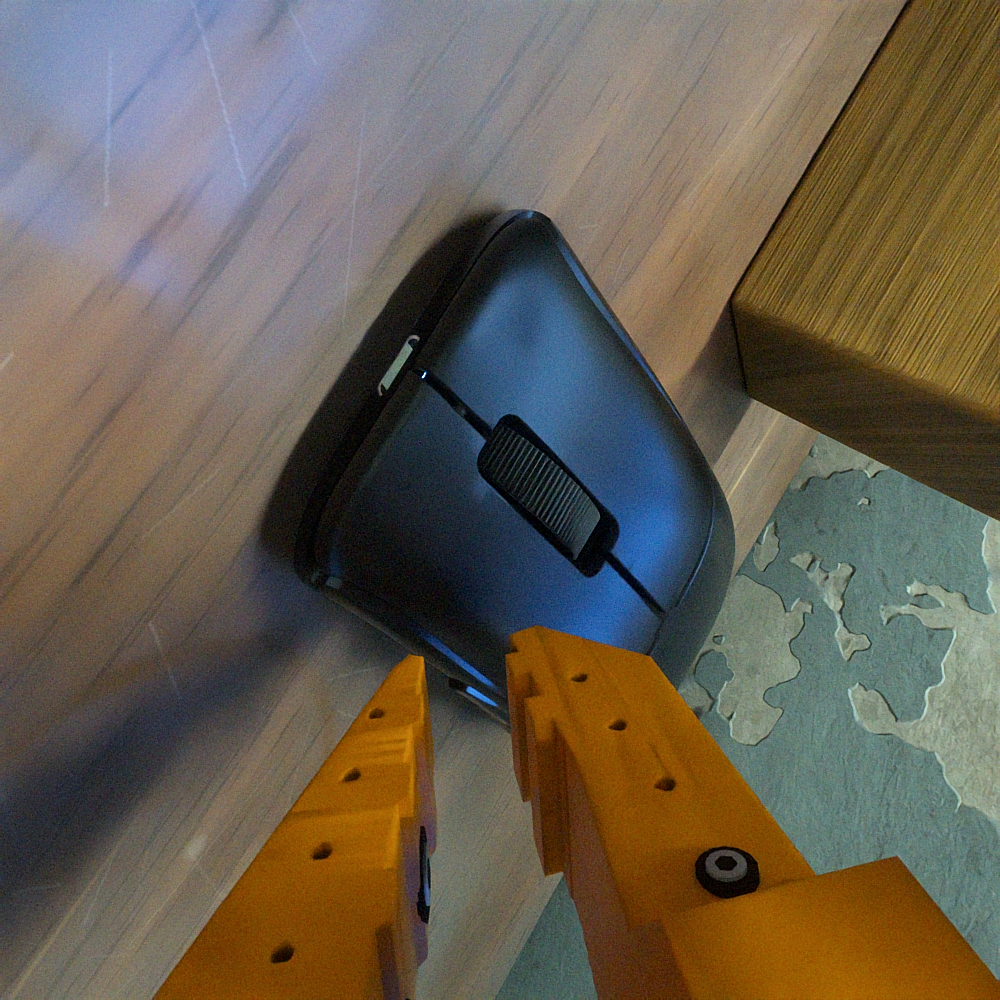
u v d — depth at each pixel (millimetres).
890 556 305
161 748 119
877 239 199
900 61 212
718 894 70
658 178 160
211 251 94
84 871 118
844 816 280
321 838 82
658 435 133
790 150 201
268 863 80
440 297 117
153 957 137
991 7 208
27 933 115
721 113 169
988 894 262
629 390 128
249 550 116
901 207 200
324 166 101
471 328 112
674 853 74
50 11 75
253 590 120
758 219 203
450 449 114
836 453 325
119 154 83
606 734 90
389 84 104
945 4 213
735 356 227
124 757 115
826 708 293
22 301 82
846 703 292
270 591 123
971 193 195
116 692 109
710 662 310
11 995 117
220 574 114
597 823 78
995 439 184
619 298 167
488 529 119
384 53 102
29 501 90
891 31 218
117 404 93
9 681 97
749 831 76
